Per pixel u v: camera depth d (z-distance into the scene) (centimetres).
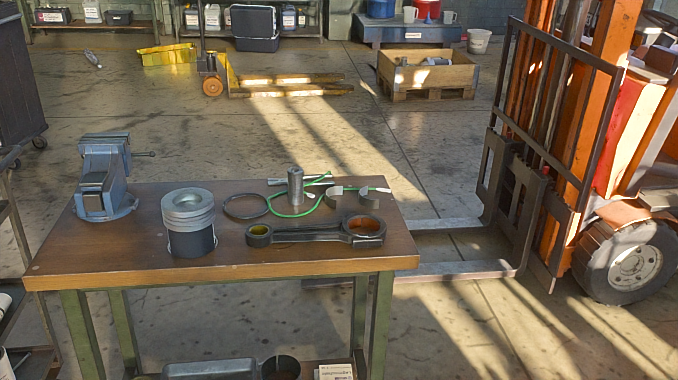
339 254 133.9
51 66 550.1
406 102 488.8
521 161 261.1
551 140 235.5
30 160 359.2
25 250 164.8
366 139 410.5
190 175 348.0
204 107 459.8
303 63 592.8
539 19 254.4
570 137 223.2
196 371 179.7
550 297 251.7
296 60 602.7
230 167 360.3
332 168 364.3
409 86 481.7
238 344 218.5
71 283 124.7
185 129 415.6
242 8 586.7
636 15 195.4
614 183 221.4
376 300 145.7
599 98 209.8
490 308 243.4
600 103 211.0
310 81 519.6
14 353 184.4
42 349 186.3
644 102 204.7
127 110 447.2
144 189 159.7
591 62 204.7
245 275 130.5
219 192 159.7
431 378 206.4
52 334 182.6
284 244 137.0
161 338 220.0
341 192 160.7
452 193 338.7
